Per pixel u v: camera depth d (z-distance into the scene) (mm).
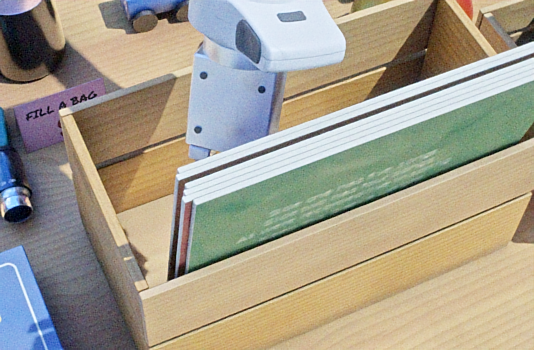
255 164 682
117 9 1191
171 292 772
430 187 831
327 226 805
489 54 916
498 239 994
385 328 967
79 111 863
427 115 711
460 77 733
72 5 1193
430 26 1000
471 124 764
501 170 868
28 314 900
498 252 1020
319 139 696
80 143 842
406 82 1063
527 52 750
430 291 992
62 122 858
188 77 894
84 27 1173
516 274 1006
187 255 753
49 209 1029
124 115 896
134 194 1001
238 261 784
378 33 970
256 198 701
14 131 1084
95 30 1171
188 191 667
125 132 916
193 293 790
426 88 726
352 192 784
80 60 1144
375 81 1035
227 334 880
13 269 925
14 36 1060
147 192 1009
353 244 849
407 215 852
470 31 932
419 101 718
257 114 762
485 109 747
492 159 848
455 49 969
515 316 978
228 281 800
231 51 731
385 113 711
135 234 1003
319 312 933
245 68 736
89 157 834
